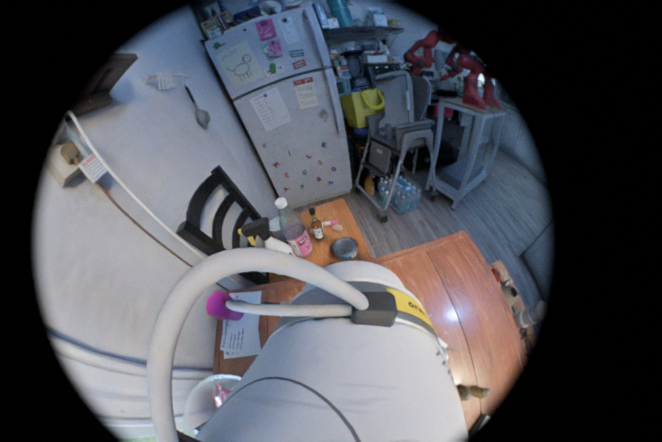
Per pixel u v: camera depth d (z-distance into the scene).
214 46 0.521
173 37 0.289
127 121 0.224
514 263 0.604
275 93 0.856
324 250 0.629
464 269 0.244
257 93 0.843
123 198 0.236
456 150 1.213
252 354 0.298
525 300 0.425
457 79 0.799
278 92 0.852
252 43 0.557
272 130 1.074
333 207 0.755
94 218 0.169
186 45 0.398
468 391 0.102
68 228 0.115
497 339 0.135
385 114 0.925
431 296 0.250
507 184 0.943
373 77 0.961
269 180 1.574
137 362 0.179
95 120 0.136
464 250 0.265
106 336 0.144
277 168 1.337
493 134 1.257
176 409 0.185
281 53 0.629
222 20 0.403
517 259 0.598
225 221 0.648
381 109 0.982
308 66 0.713
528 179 0.773
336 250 0.573
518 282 0.523
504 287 0.300
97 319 0.140
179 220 0.403
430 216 1.181
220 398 0.197
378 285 0.054
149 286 0.269
